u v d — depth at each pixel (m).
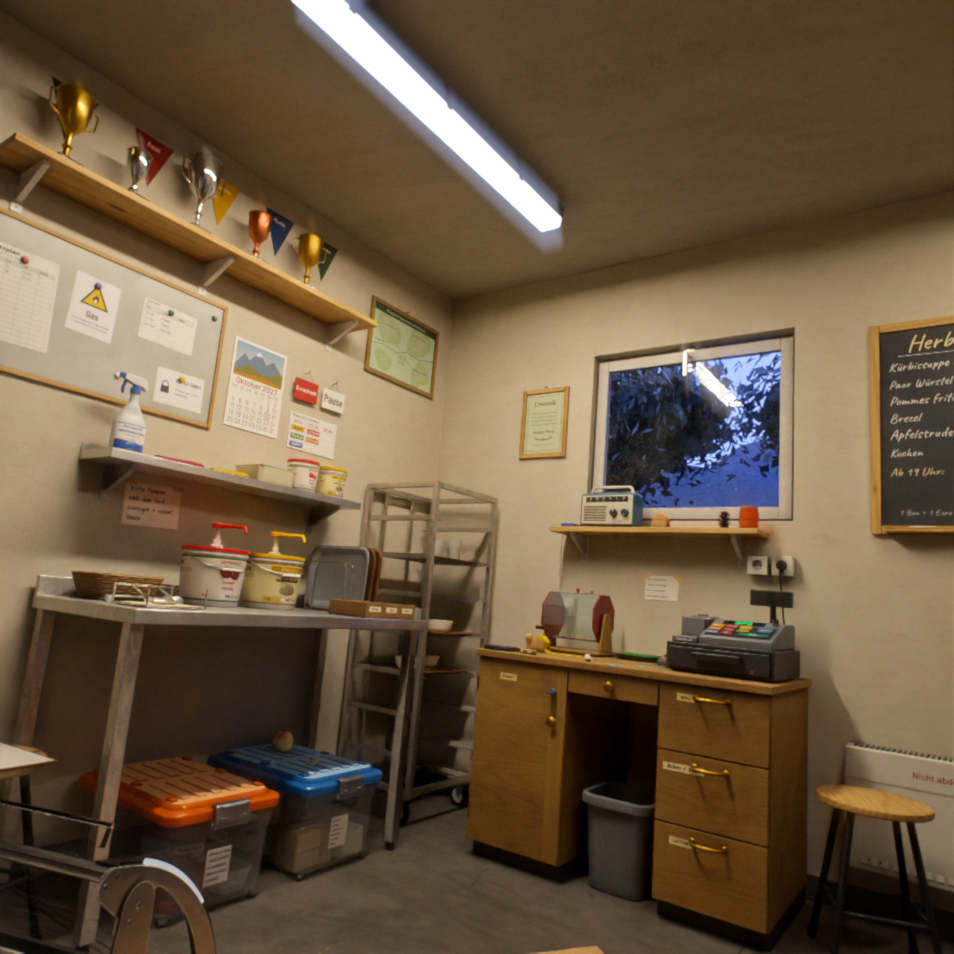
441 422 3.885
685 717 2.284
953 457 2.486
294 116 2.545
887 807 2.016
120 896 1.016
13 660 2.143
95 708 2.335
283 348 3.013
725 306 3.082
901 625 2.494
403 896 2.250
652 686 2.364
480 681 2.754
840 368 2.765
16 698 2.146
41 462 2.223
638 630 3.041
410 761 2.933
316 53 2.236
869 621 2.553
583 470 3.337
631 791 2.636
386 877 2.389
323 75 2.330
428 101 2.279
